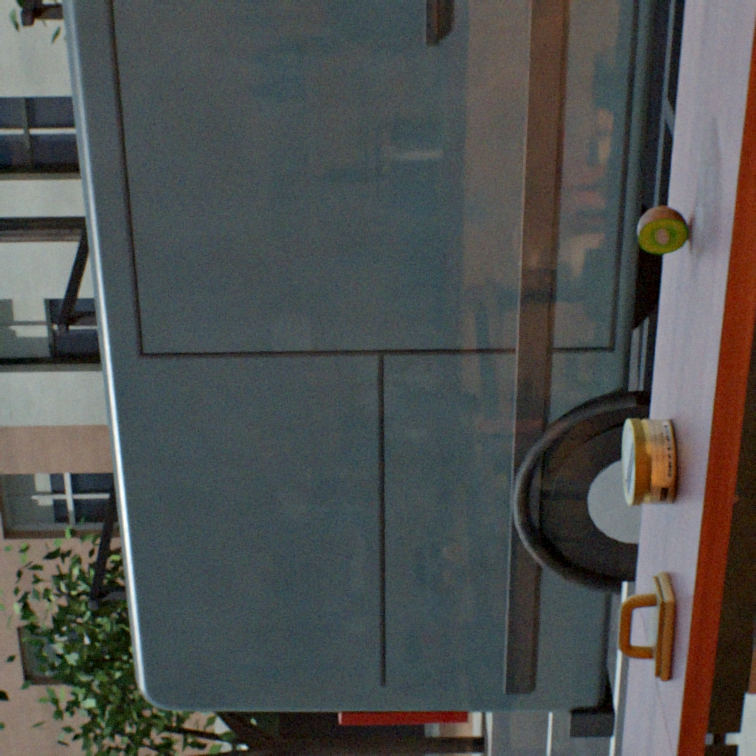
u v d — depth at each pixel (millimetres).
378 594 7246
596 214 6366
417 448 6878
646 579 2291
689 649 2005
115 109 6130
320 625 7326
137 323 6570
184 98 6118
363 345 6636
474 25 5994
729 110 1737
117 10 5952
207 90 6103
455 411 6792
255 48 6027
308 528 7070
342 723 7617
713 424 1848
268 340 6620
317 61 6054
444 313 6569
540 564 7142
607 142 6221
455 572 7192
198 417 6793
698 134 1897
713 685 2091
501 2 5953
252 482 6952
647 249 1976
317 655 7408
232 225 6372
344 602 7265
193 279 6483
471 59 6056
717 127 1796
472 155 6241
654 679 2239
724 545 1929
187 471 6921
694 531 1952
